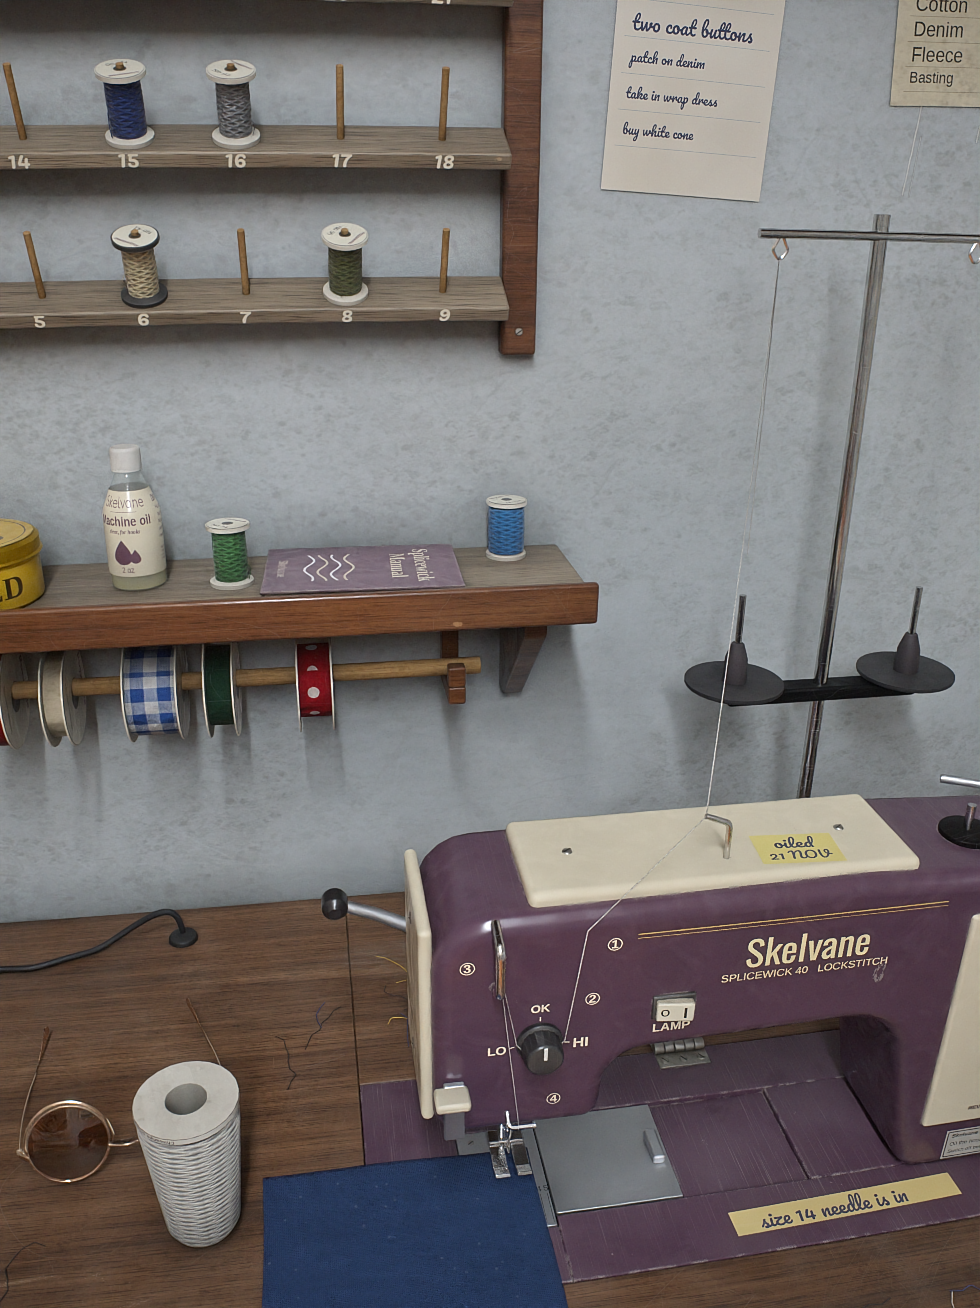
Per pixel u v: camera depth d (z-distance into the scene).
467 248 0.819
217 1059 0.797
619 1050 0.626
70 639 0.741
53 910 0.985
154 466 0.845
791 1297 0.629
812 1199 0.694
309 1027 0.842
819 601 0.986
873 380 0.912
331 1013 0.856
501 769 1.001
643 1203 0.695
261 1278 0.639
